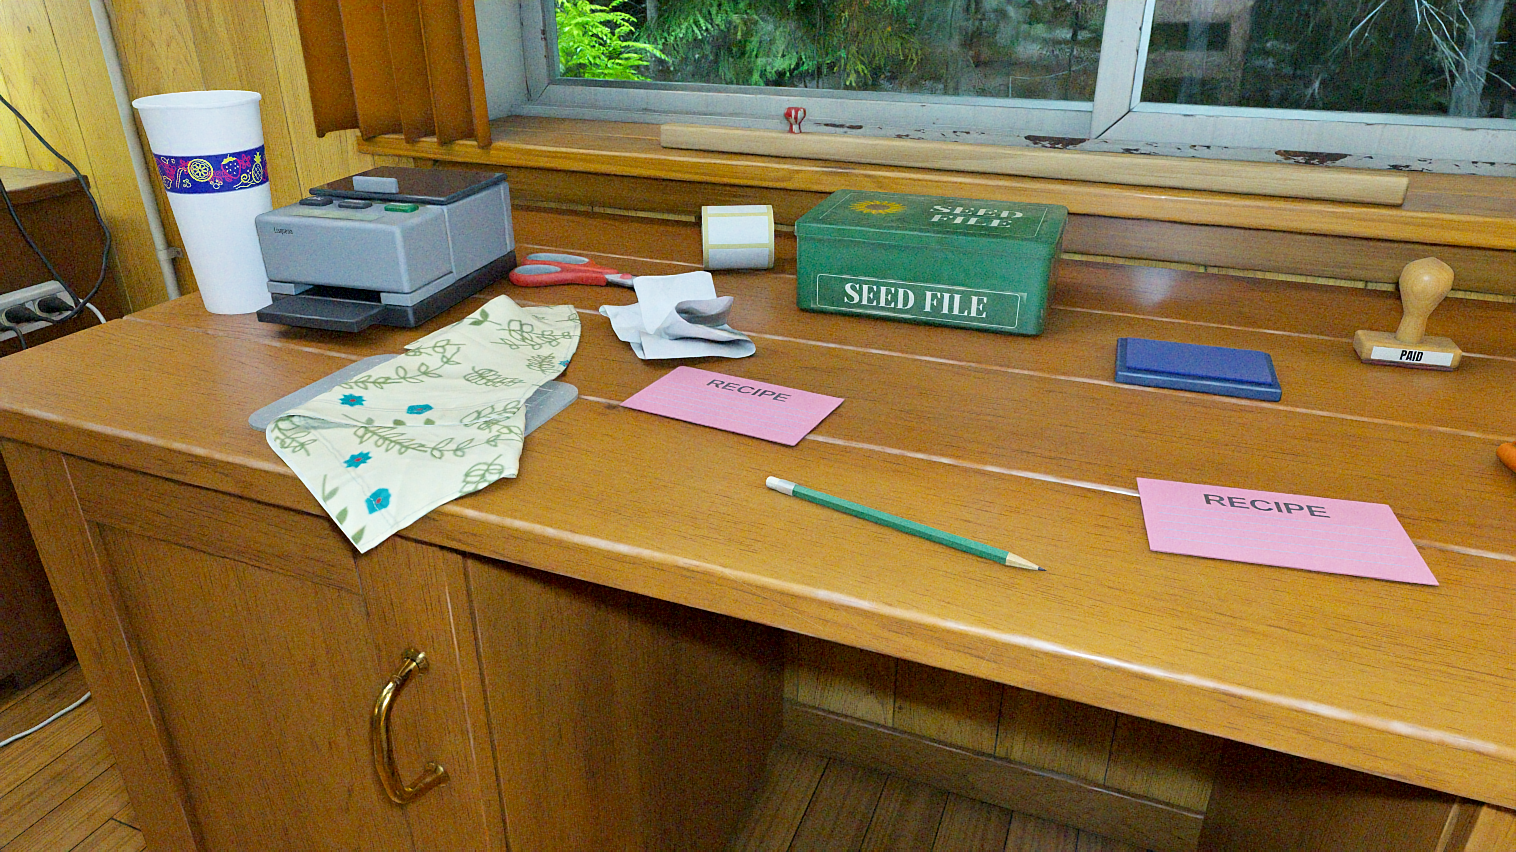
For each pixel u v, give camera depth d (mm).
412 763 687
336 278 778
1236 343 753
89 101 1428
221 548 672
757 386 676
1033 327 760
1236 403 654
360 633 664
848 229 777
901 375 699
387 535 531
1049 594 461
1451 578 472
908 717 1310
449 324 798
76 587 764
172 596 733
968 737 1285
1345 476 563
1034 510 530
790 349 745
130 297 1566
